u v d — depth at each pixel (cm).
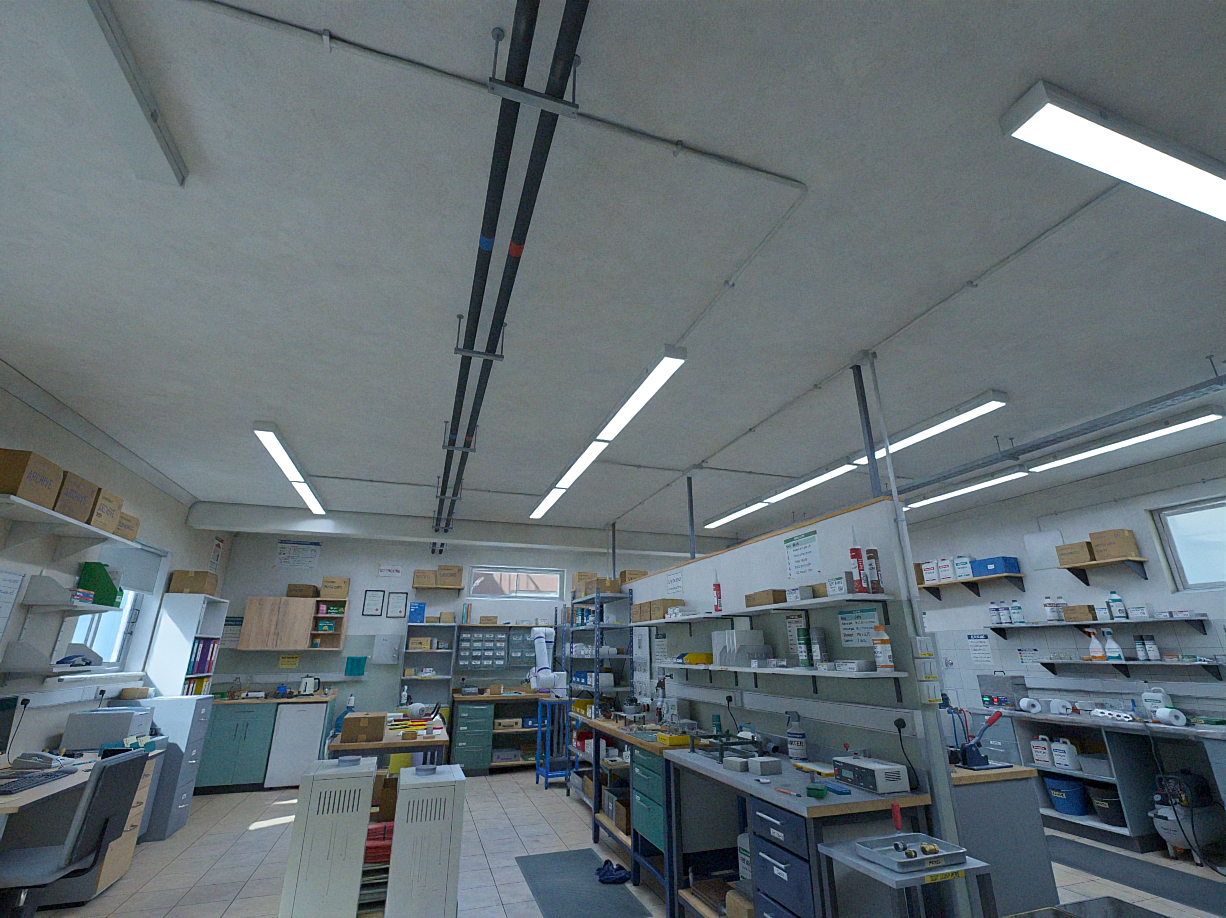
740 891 247.4
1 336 269.1
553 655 770.0
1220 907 311.0
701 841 317.6
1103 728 420.4
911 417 365.3
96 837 263.7
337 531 592.0
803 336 271.1
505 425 376.4
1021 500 552.3
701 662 374.8
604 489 525.0
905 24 136.2
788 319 257.2
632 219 197.5
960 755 241.7
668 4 131.9
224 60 144.0
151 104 152.7
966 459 445.6
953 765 245.6
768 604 295.2
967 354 287.9
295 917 228.7
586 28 136.9
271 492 532.0
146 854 399.0
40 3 124.8
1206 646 413.0
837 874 201.7
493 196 165.4
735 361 294.3
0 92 151.9
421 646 698.4
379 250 212.4
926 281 231.0
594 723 435.9
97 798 259.3
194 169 176.5
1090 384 320.6
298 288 234.4
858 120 160.8
